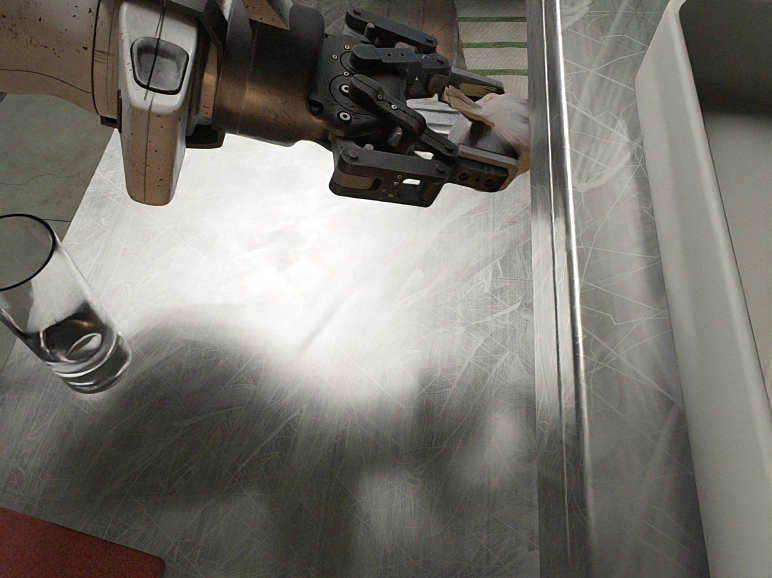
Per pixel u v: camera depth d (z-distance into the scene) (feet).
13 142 6.181
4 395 1.687
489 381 1.738
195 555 1.487
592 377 0.389
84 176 5.969
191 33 0.949
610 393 0.383
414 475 1.597
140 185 0.971
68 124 6.327
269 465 1.603
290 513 1.542
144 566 1.444
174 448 1.621
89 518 1.526
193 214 2.025
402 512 1.549
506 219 2.041
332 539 1.512
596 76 0.537
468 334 1.815
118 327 1.803
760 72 0.510
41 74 0.992
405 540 1.514
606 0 0.595
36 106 6.453
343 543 1.508
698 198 0.372
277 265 1.927
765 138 0.488
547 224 0.517
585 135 0.499
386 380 1.733
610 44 0.560
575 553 0.354
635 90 0.504
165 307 1.841
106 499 1.550
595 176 0.477
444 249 1.972
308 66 1.039
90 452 1.611
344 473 1.596
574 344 0.404
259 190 2.084
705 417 0.337
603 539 0.338
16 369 1.727
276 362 1.755
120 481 1.574
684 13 0.472
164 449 1.619
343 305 1.857
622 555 0.334
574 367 0.397
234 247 1.959
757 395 0.296
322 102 1.088
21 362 1.739
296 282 1.896
